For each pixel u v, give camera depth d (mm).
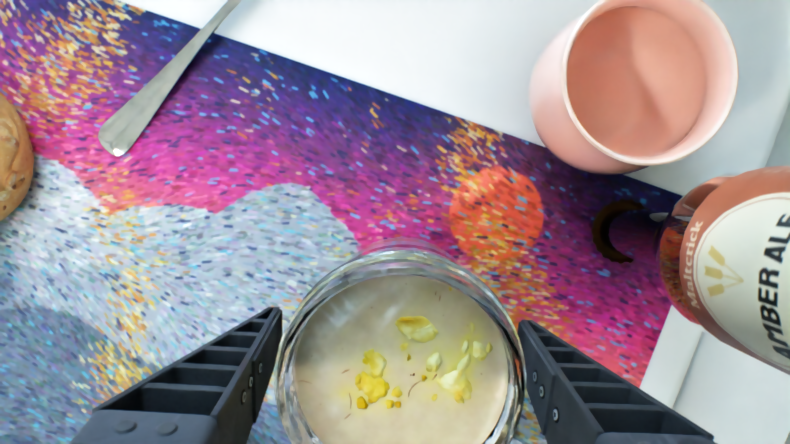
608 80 290
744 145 297
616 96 291
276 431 310
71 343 307
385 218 301
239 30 295
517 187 299
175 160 299
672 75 272
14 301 306
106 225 302
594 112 291
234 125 298
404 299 193
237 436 146
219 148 299
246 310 305
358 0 293
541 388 170
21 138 285
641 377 306
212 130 298
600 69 290
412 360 194
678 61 265
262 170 299
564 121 237
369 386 194
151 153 299
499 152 298
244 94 297
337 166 299
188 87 297
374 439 196
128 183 301
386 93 296
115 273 304
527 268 302
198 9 294
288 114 297
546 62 245
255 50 295
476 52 295
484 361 194
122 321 306
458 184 299
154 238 303
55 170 300
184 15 295
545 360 171
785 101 296
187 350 307
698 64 247
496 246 301
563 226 300
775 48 293
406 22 294
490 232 301
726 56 222
